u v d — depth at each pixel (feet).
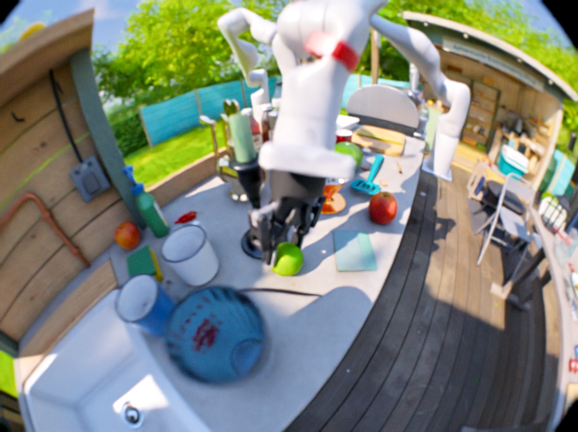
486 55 3.108
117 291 1.058
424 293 3.543
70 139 0.757
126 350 1.159
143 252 1.149
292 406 0.567
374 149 2.237
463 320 2.776
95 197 1.140
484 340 2.216
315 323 0.850
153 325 0.703
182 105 20.118
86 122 0.769
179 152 15.815
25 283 0.615
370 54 17.775
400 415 1.822
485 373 1.665
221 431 0.475
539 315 1.157
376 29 0.849
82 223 1.094
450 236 4.606
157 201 1.671
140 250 1.165
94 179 0.993
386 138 2.390
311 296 0.956
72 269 1.072
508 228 2.644
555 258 0.884
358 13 0.339
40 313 0.741
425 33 4.710
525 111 4.274
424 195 6.208
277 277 1.069
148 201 1.207
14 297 0.478
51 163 0.712
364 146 2.298
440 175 1.697
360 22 0.358
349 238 1.217
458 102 1.119
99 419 0.605
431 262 4.103
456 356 2.284
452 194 6.141
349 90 21.986
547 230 1.295
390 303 3.562
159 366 0.690
